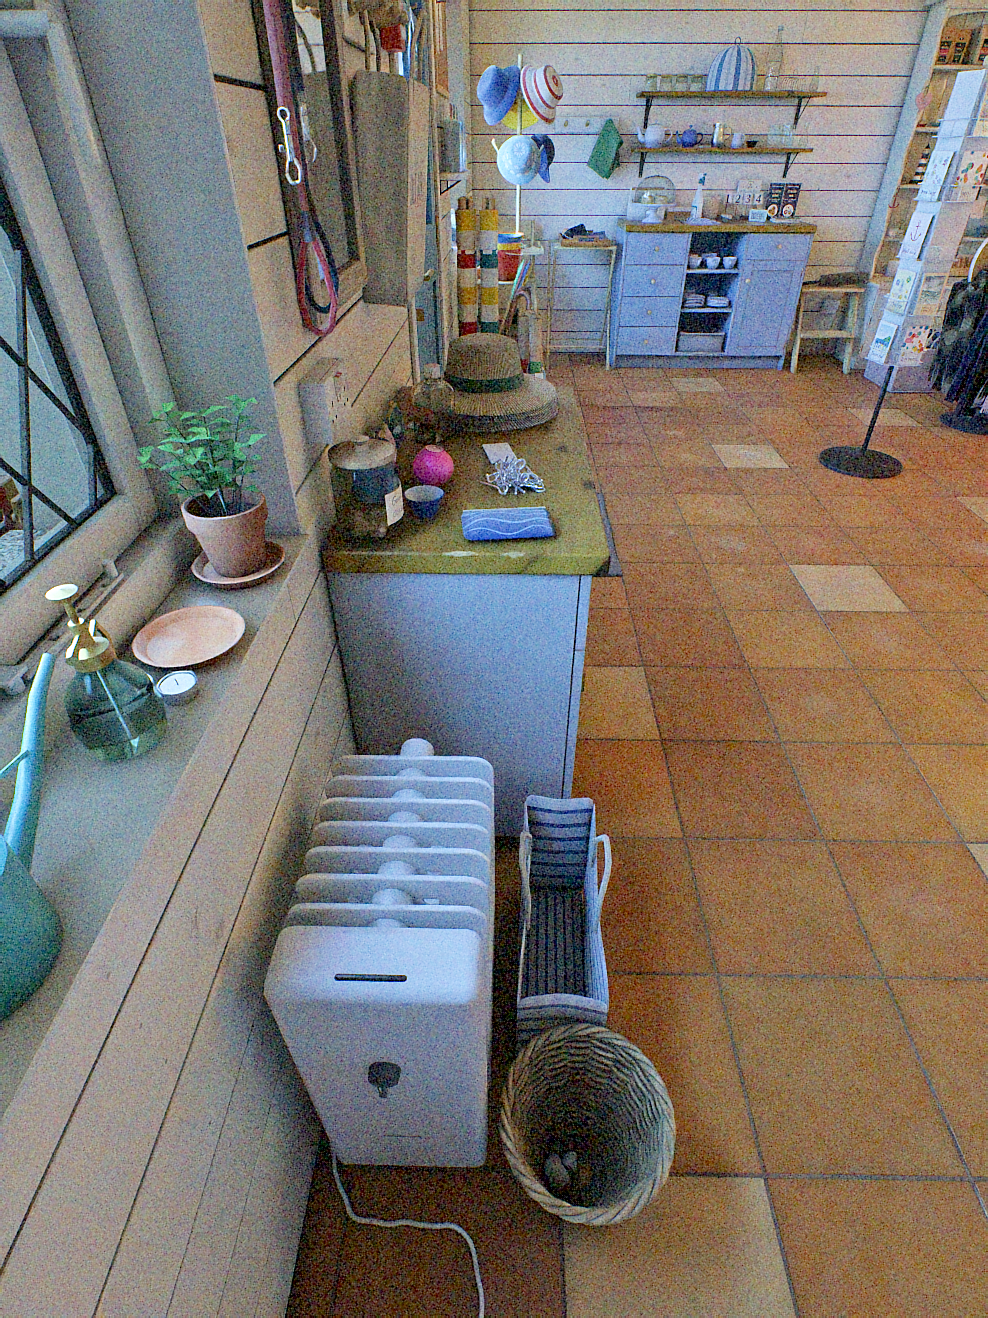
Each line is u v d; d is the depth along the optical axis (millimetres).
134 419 824
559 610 1132
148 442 841
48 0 617
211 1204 703
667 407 4202
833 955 1367
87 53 659
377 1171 1079
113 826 563
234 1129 761
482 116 4389
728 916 1437
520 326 3440
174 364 838
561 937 1395
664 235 4391
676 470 3392
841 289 4634
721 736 1873
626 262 4490
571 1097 1071
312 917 791
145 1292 573
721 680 2068
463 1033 733
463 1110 871
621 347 4815
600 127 4394
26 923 438
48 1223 450
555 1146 1098
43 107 640
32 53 616
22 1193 425
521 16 4089
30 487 678
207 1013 690
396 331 1742
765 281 4545
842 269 4876
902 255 2911
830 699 1997
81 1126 485
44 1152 446
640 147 4437
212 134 697
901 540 2796
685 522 2930
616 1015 1274
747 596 2450
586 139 4451
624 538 2809
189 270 774
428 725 1301
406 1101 856
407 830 877
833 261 4847
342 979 700
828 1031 1249
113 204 724
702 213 4591
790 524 2912
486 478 1293
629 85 4277
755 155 4482
